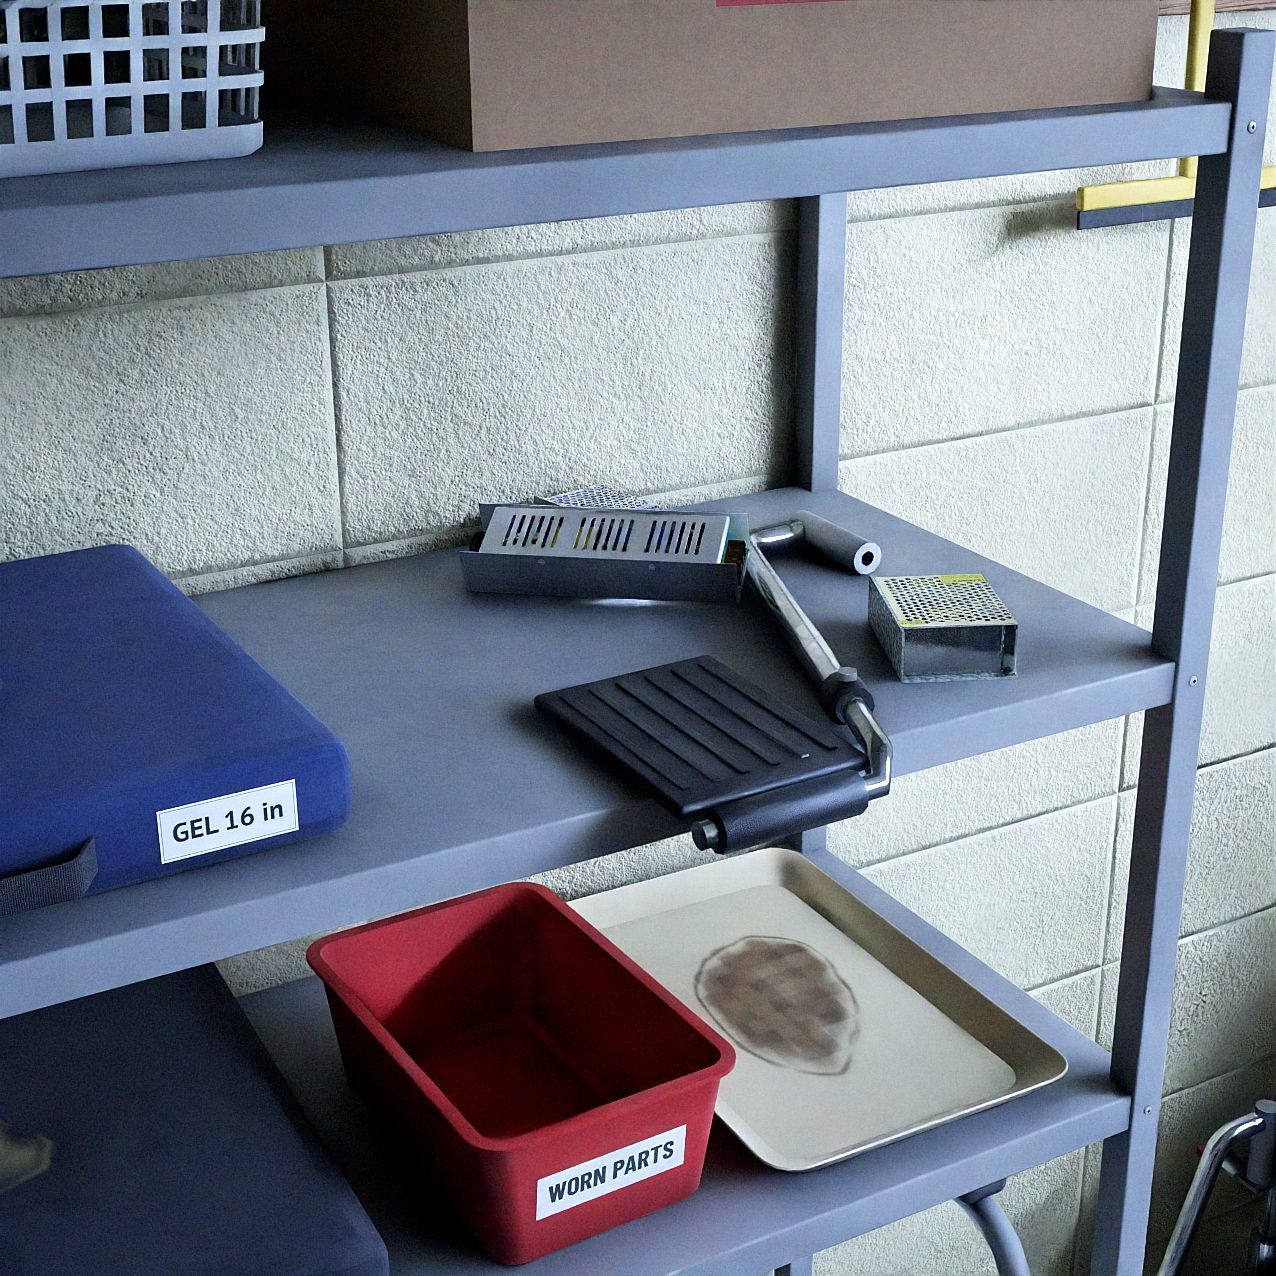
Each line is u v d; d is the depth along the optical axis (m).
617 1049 1.412
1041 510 1.834
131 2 0.926
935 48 1.104
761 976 1.576
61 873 0.971
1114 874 2.049
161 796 1.014
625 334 1.554
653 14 1.019
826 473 1.655
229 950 1.020
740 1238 1.288
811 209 1.577
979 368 1.742
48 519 1.373
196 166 0.959
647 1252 1.275
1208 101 1.177
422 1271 1.259
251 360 1.408
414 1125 1.323
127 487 1.393
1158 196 1.701
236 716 1.086
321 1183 1.224
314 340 1.427
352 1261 1.165
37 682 1.132
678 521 1.418
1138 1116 1.439
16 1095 1.312
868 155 1.058
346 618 1.389
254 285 1.392
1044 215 1.723
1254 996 2.236
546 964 1.492
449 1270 1.260
